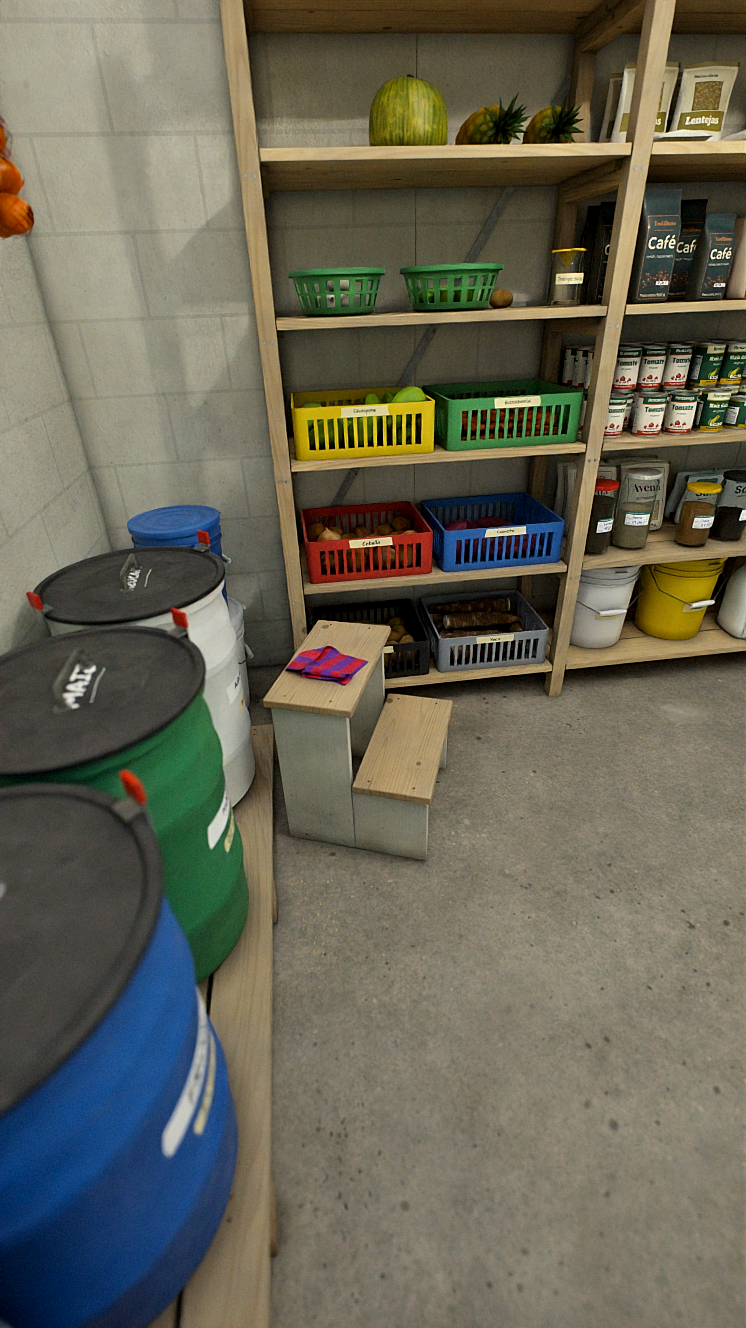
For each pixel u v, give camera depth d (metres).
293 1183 0.954
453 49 1.473
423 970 1.249
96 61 1.400
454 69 1.492
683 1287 0.839
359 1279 0.858
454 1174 0.956
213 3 1.377
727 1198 0.920
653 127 1.285
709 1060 1.085
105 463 1.861
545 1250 0.877
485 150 1.268
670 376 1.715
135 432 1.827
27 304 1.515
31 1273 0.559
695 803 1.626
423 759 1.470
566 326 1.683
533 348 1.855
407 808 1.410
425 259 1.694
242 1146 0.912
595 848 1.507
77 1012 0.502
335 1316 0.827
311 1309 0.834
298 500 2.003
